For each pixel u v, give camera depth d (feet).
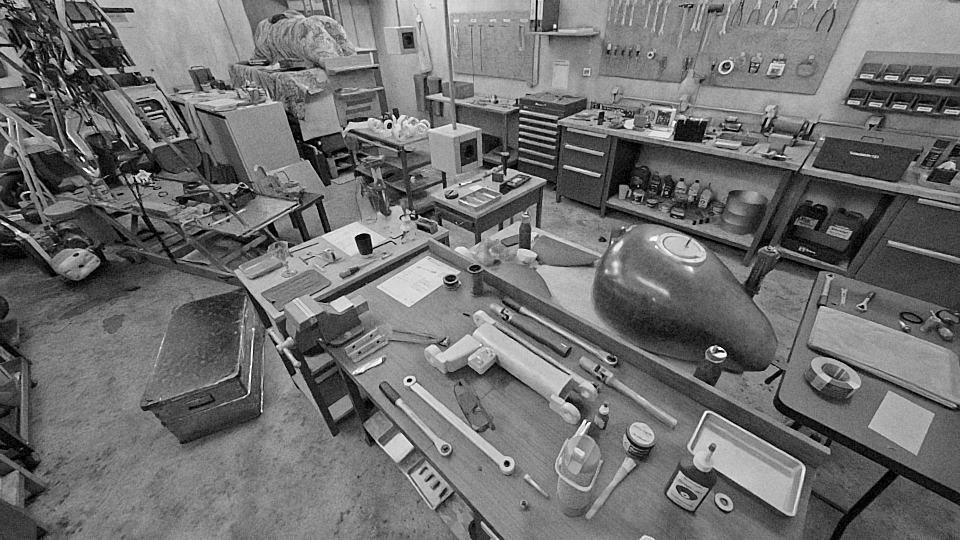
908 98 8.139
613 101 12.471
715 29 9.922
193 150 8.975
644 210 11.546
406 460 5.292
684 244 4.127
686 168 12.001
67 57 7.320
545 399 3.526
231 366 6.163
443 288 4.971
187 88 18.971
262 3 23.064
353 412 6.424
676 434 3.208
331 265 5.605
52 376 7.511
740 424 3.237
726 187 11.440
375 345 4.111
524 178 8.209
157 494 5.600
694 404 3.444
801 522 2.645
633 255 4.117
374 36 20.027
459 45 16.196
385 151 12.244
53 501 5.553
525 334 4.234
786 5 8.816
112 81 7.213
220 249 11.361
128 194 10.657
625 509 2.740
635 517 2.696
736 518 2.676
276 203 9.901
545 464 3.024
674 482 2.659
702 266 4.012
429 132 3.392
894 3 7.752
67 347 8.169
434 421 3.364
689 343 3.954
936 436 3.602
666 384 3.618
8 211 13.448
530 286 5.310
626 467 2.961
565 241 6.571
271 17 15.801
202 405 6.011
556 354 3.979
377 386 3.694
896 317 4.955
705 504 2.755
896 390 4.035
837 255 8.728
